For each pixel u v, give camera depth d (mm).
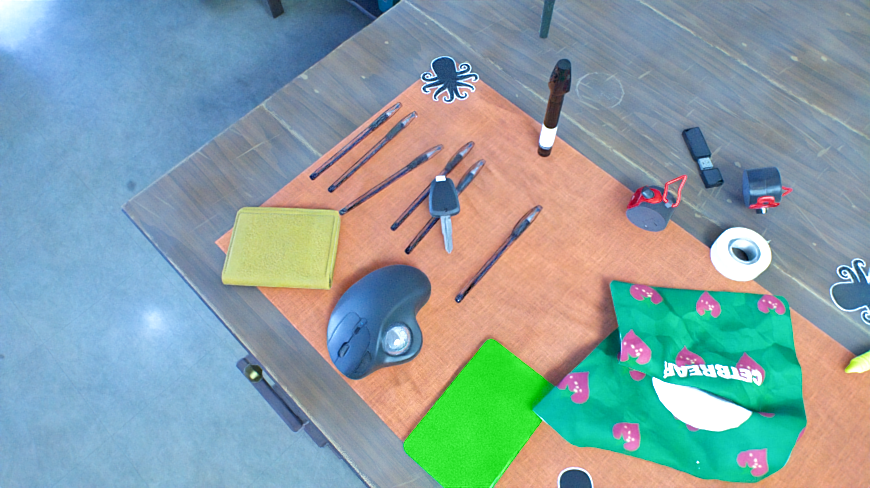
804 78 757
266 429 1341
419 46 795
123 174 1647
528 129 731
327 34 1855
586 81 763
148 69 1809
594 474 559
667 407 578
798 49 778
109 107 1749
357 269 655
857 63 765
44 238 1565
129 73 1804
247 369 654
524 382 590
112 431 1347
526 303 634
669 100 747
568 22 808
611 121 735
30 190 1631
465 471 555
